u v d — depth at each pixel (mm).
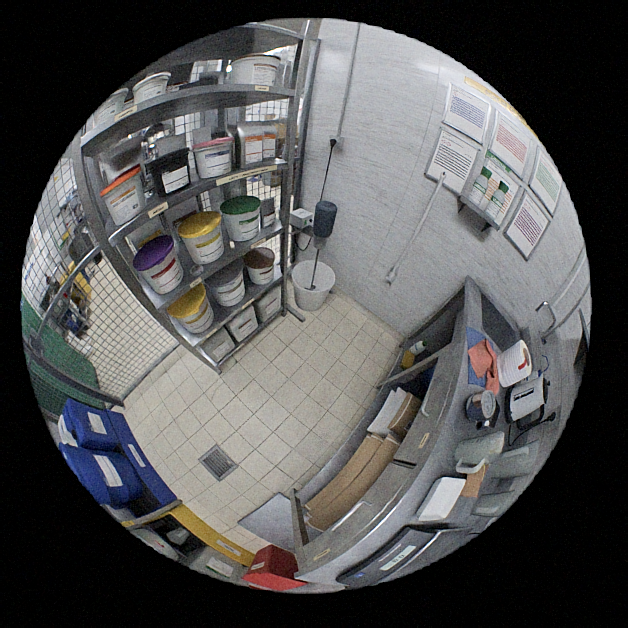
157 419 846
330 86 485
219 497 611
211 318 839
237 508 582
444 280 917
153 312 480
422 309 1166
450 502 136
